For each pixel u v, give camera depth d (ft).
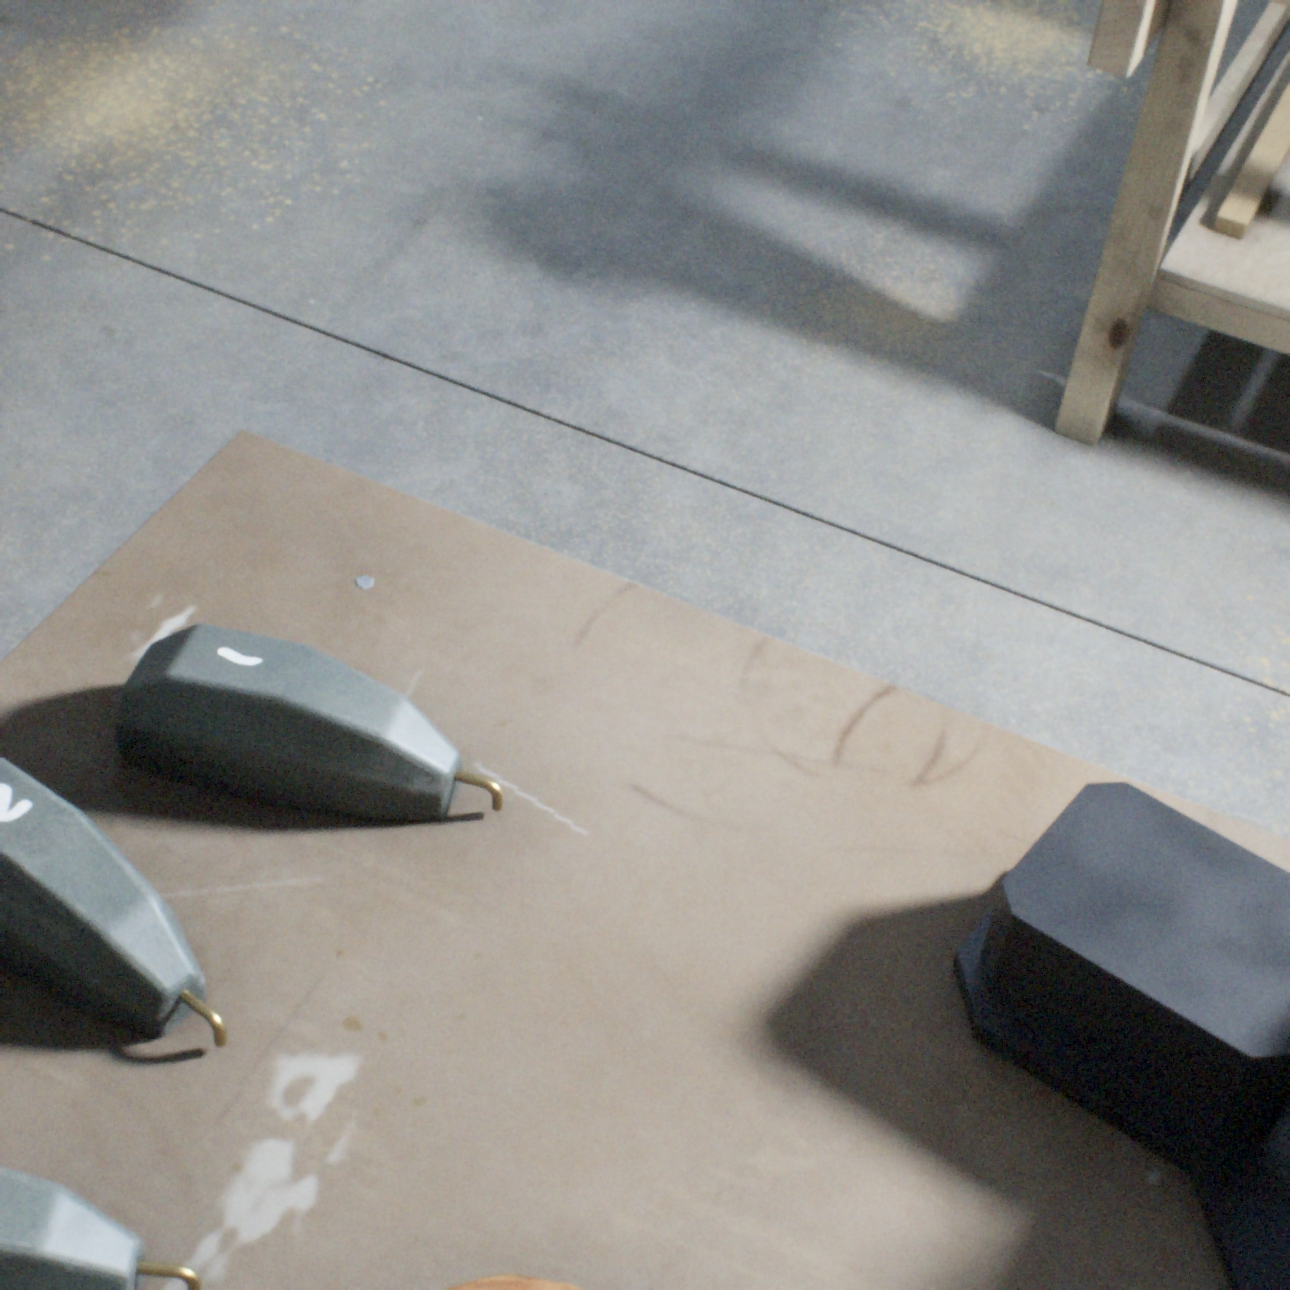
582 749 2.986
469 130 8.798
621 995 2.711
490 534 3.268
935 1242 2.513
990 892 2.870
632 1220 2.501
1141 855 2.693
